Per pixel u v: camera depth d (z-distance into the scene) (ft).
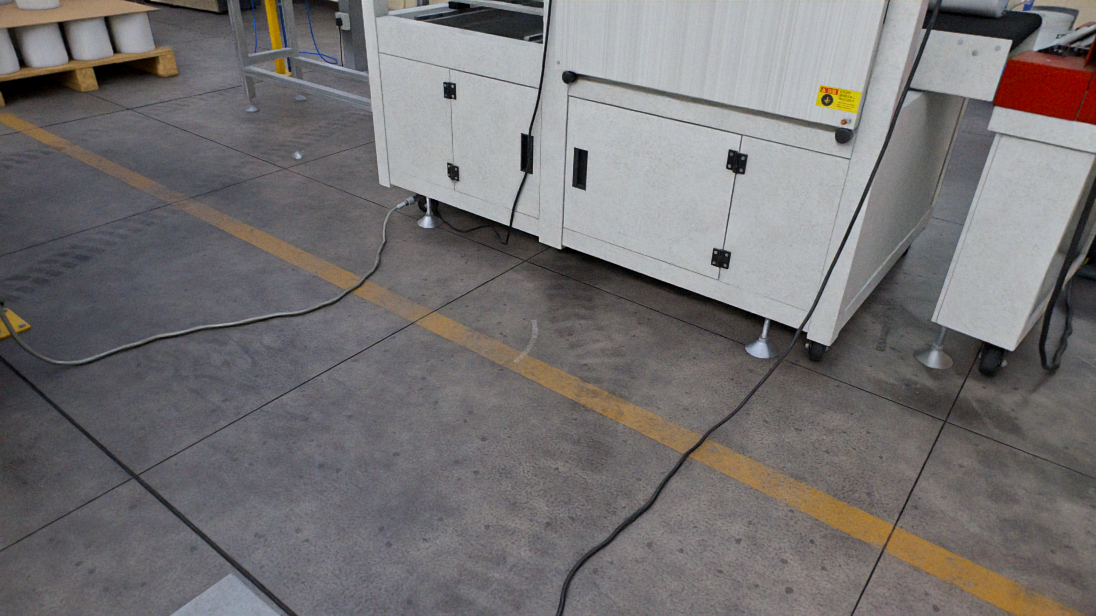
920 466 5.358
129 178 9.691
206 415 5.638
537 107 6.847
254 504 4.876
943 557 4.646
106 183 9.528
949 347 6.724
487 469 5.214
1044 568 4.595
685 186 6.264
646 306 7.212
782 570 4.527
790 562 4.581
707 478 5.194
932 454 5.473
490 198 7.756
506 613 4.216
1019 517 4.956
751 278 6.226
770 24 5.200
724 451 5.438
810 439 5.581
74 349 6.339
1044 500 5.098
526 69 6.801
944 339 6.838
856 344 6.726
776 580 4.462
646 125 6.261
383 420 5.641
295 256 7.920
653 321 6.976
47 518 4.730
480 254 8.078
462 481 5.106
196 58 15.491
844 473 5.274
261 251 8.003
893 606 4.326
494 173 7.576
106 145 10.759
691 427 5.665
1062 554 4.694
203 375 6.070
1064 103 5.055
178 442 5.371
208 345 6.443
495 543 4.648
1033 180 5.386
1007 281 5.750
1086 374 6.413
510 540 4.672
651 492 5.063
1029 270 5.615
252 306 7.020
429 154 8.064
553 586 4.383
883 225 6.221
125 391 5.863
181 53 15.842
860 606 4.320
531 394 5.965
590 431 5.593
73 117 11.845
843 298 5.812
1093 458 5.482
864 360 6.508
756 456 5.403
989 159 5.536
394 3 18.509
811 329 6.057
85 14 13.021
